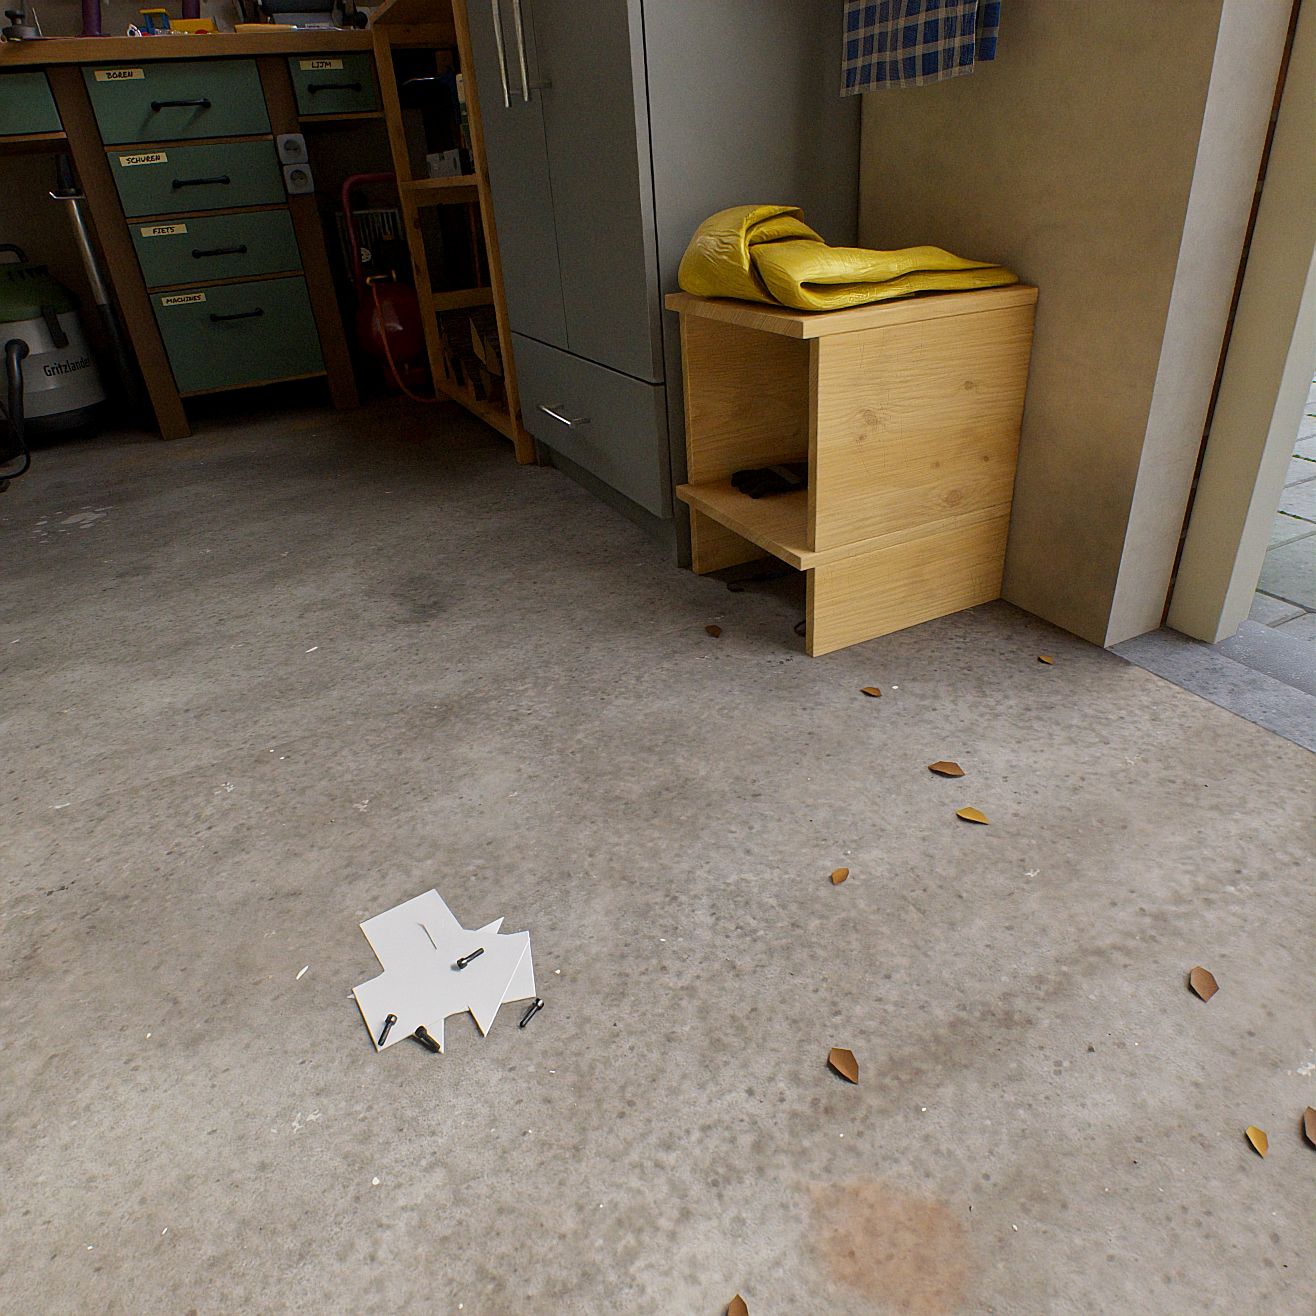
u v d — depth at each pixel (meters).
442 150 2.761
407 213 2.268
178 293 2.189
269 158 2.157
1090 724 0.939
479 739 0.990
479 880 0.791
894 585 1.111
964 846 0.789
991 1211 0.515
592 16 1.099
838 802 0.854
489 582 1.370
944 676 1.043
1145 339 0.918
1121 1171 0.529
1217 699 0.964
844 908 0.734
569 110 1.234
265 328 2.308
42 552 1.632
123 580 1.480
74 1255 0.522
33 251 2.483
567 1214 0.530
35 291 2.207
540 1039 0.641
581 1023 0.651
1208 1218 0.501
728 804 0.863
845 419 0.973
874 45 1.030
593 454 1.515
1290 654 1.026
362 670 1.148
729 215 1.020
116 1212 0.545
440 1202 0.541
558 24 1.192
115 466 2.141
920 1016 0.637
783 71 1.126
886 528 1.066
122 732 1.051
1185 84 0.809
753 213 0.969
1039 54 0.935
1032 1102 0.573
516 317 1.695
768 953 0.698
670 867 0.791
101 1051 0.652
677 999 0.665
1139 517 1.002
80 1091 0.623
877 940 0.702
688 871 0.785
